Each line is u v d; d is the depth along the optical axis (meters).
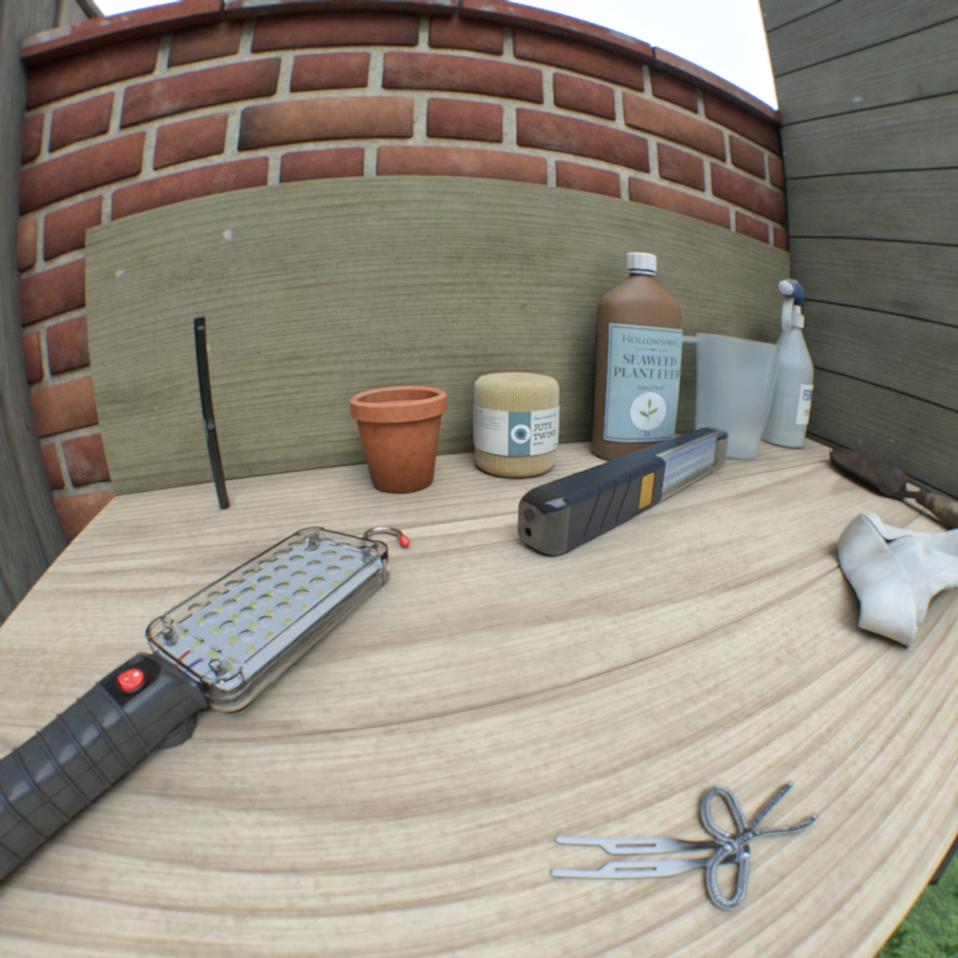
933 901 0.313
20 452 0.323
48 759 0.082
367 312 0.437
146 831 0.096
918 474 0.442
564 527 0.301
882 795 0.100
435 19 0.337
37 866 0.061
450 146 0.427
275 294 0.398
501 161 0.446
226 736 0.155
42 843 0.070
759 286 0.576
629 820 0.126
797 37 0.365
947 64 0.186
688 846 0.109
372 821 0.127
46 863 0.064
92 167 0.278
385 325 0.448
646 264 0.430
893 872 0.068
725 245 0.532
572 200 0.452
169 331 0.369
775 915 0.073
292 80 0.330
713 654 0.209
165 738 0.136
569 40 0.389
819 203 0.504
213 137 0.329
